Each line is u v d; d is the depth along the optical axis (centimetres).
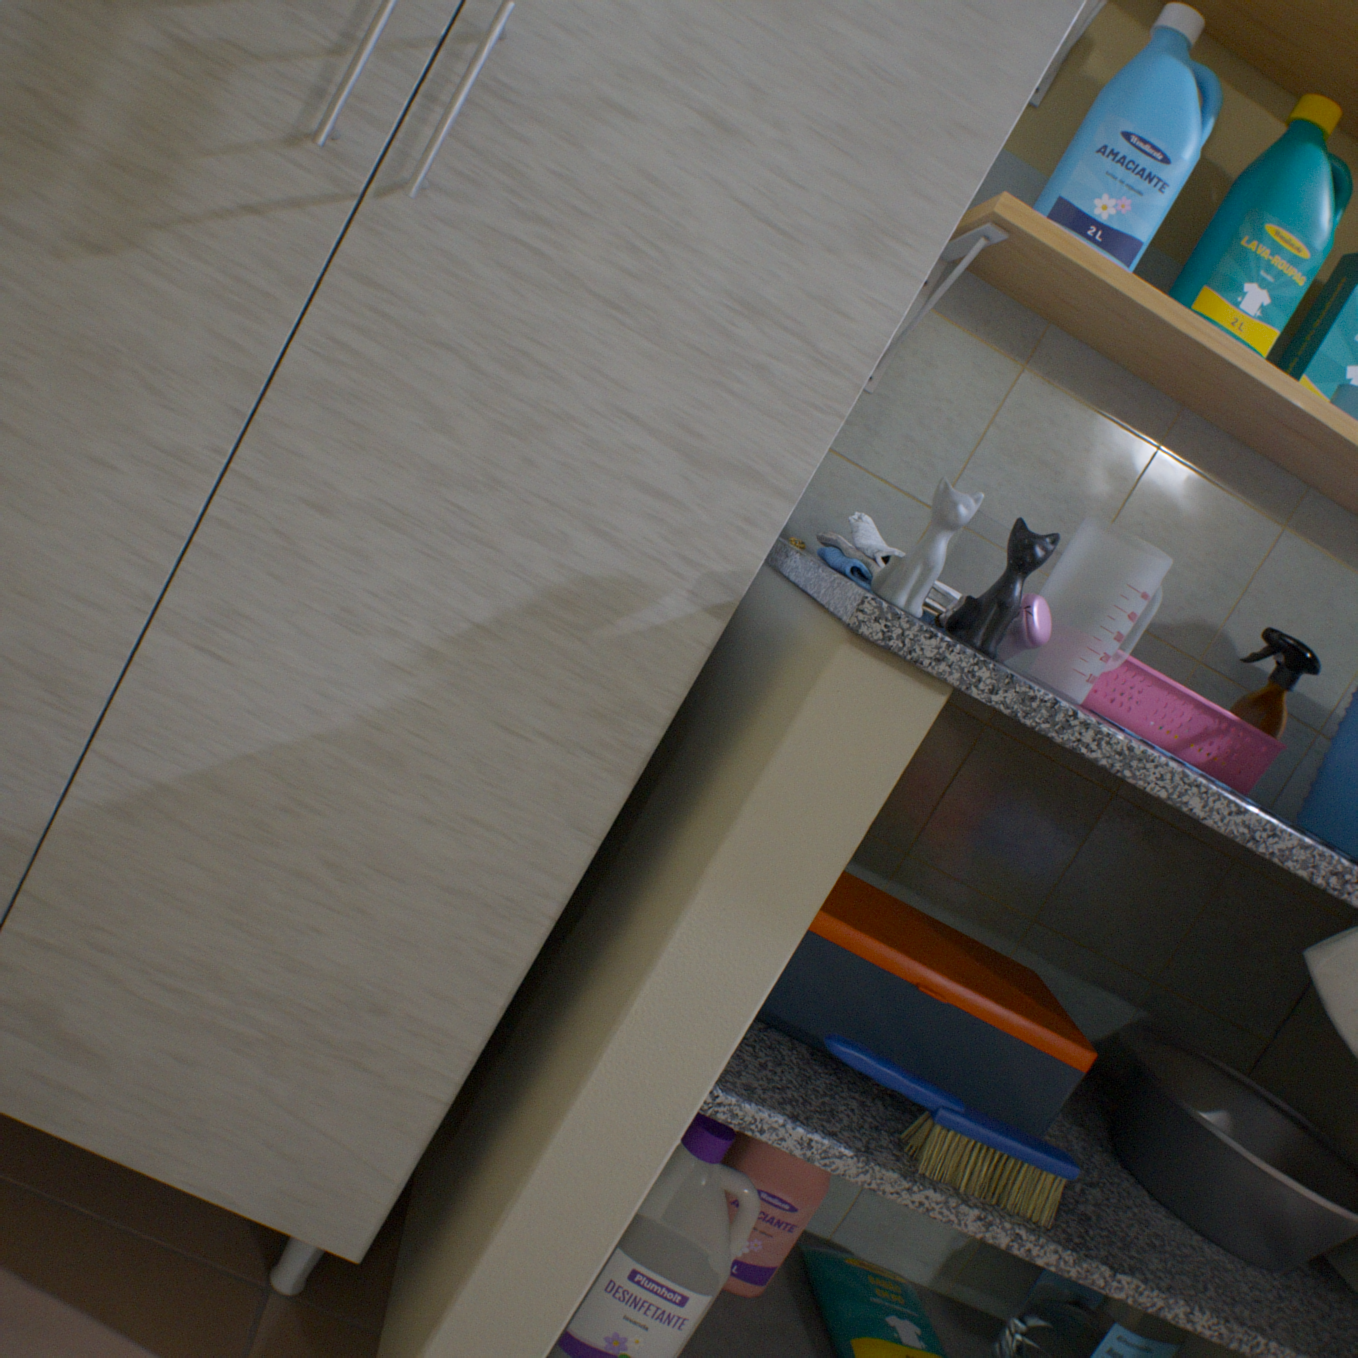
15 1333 99.4
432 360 96.4
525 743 103.5
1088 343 143.8
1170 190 125.7
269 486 97.3
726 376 98.6
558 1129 99.0
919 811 155.8
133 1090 106.9
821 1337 146.3
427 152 89.6
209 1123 108.2
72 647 98.6
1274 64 136.9
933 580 96.3
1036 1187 109.9
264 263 93.8
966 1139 108.1
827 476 145.8
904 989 119.1
